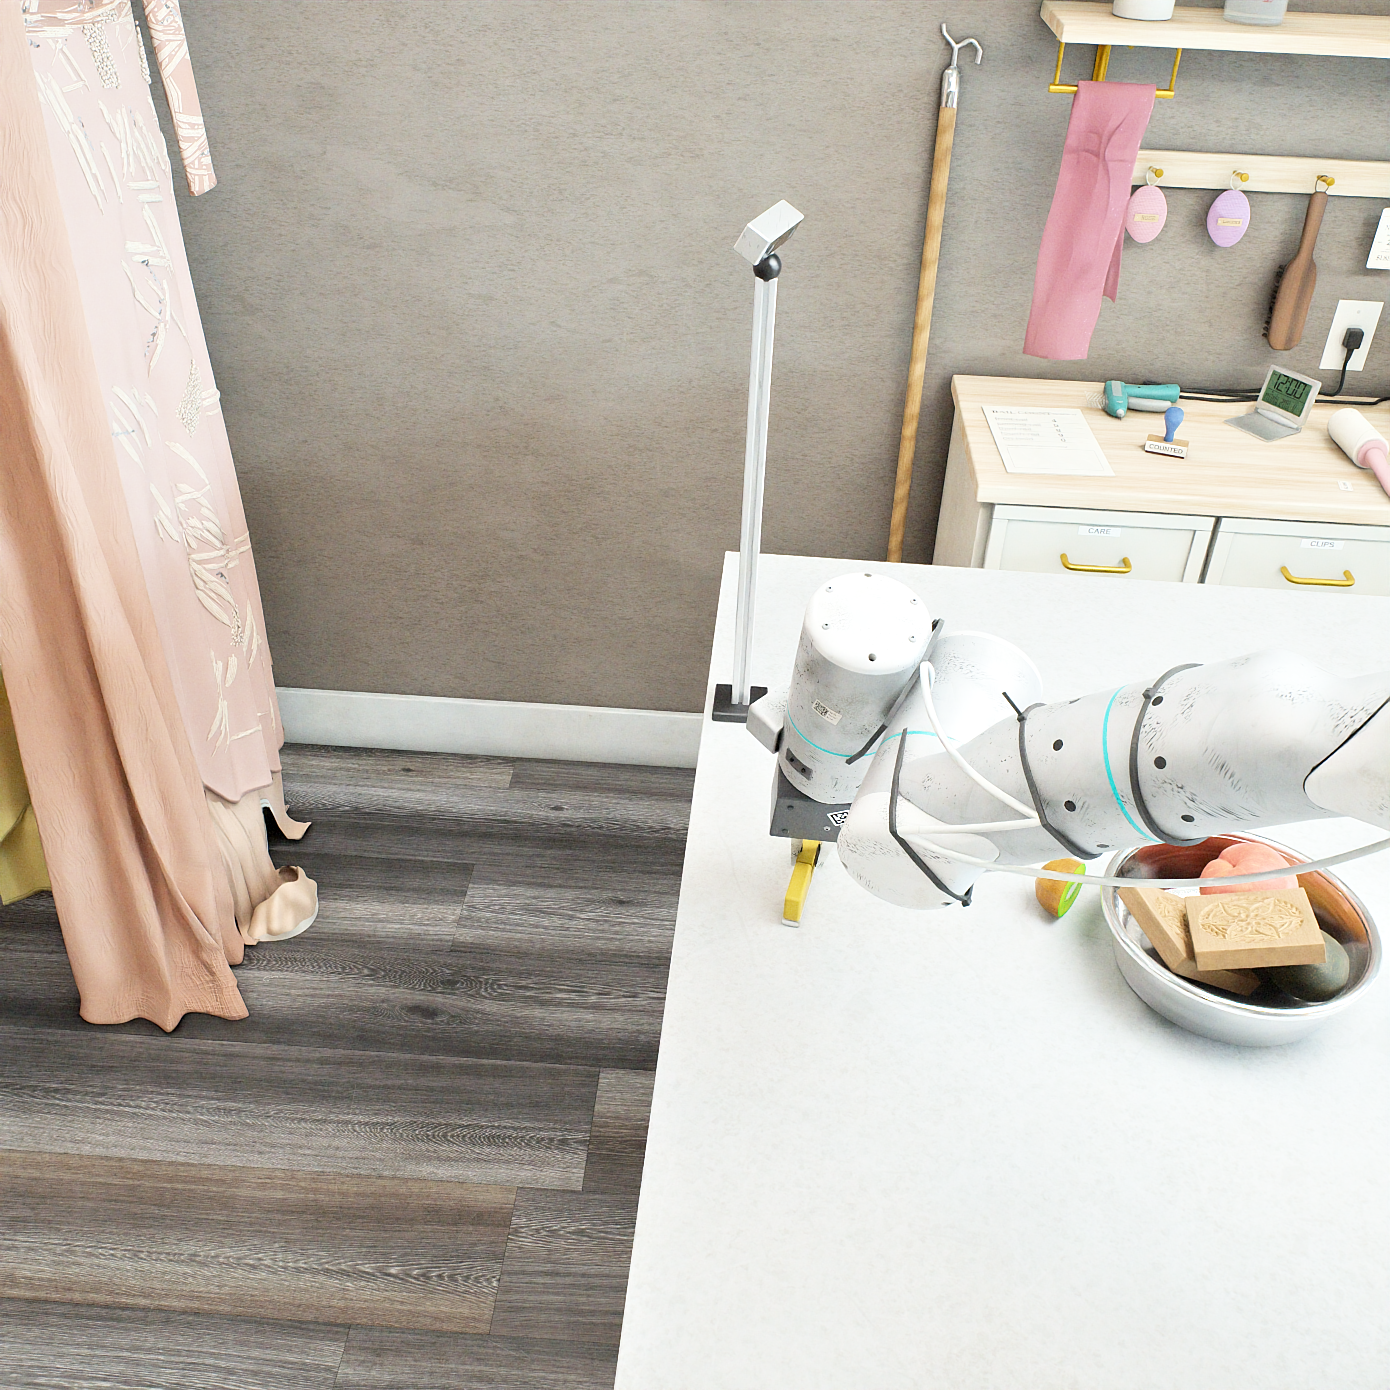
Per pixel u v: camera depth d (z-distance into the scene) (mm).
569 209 2193
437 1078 2141
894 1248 1022
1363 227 2138
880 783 998
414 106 2118
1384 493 1981
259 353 2361
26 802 2163
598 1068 2168
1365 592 2032
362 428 2429
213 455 2090
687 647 2650
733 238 2204
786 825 1247
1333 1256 1029
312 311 2313
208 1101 2091
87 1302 1823
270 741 2422
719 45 2045
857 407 2354
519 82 2090
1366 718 749
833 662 1043
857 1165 1080
